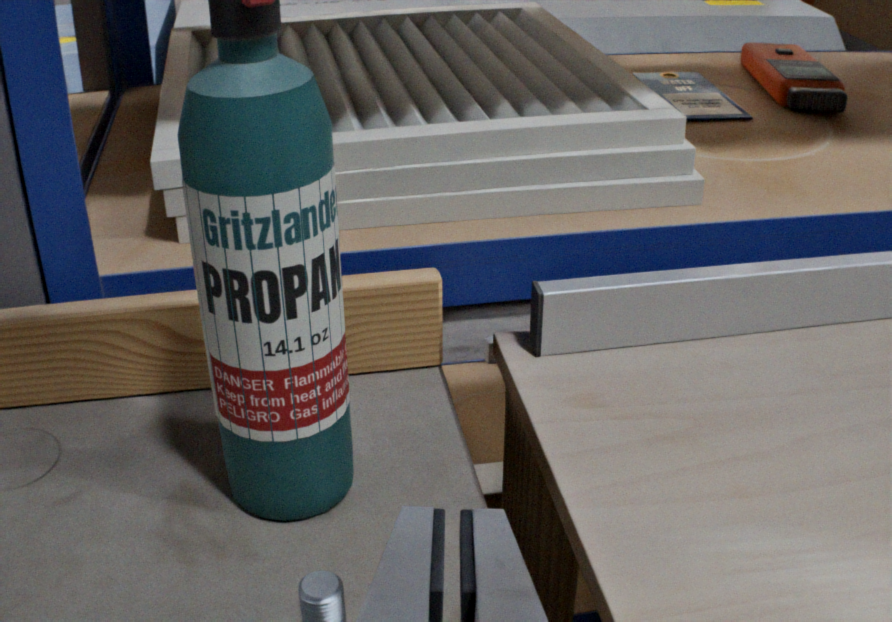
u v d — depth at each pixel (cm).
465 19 103.5
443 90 83.5
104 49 98.0
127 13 99.8
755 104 96.7
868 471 56.8
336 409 53.3
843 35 384.1
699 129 90.0
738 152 85.1
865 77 106.6
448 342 232.0
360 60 91.6
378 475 59.0
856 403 62.8
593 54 87.8
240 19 42.7
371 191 70.8
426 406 65.0
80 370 64.0
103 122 96.0
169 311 63.0
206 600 50.1
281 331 48.8
